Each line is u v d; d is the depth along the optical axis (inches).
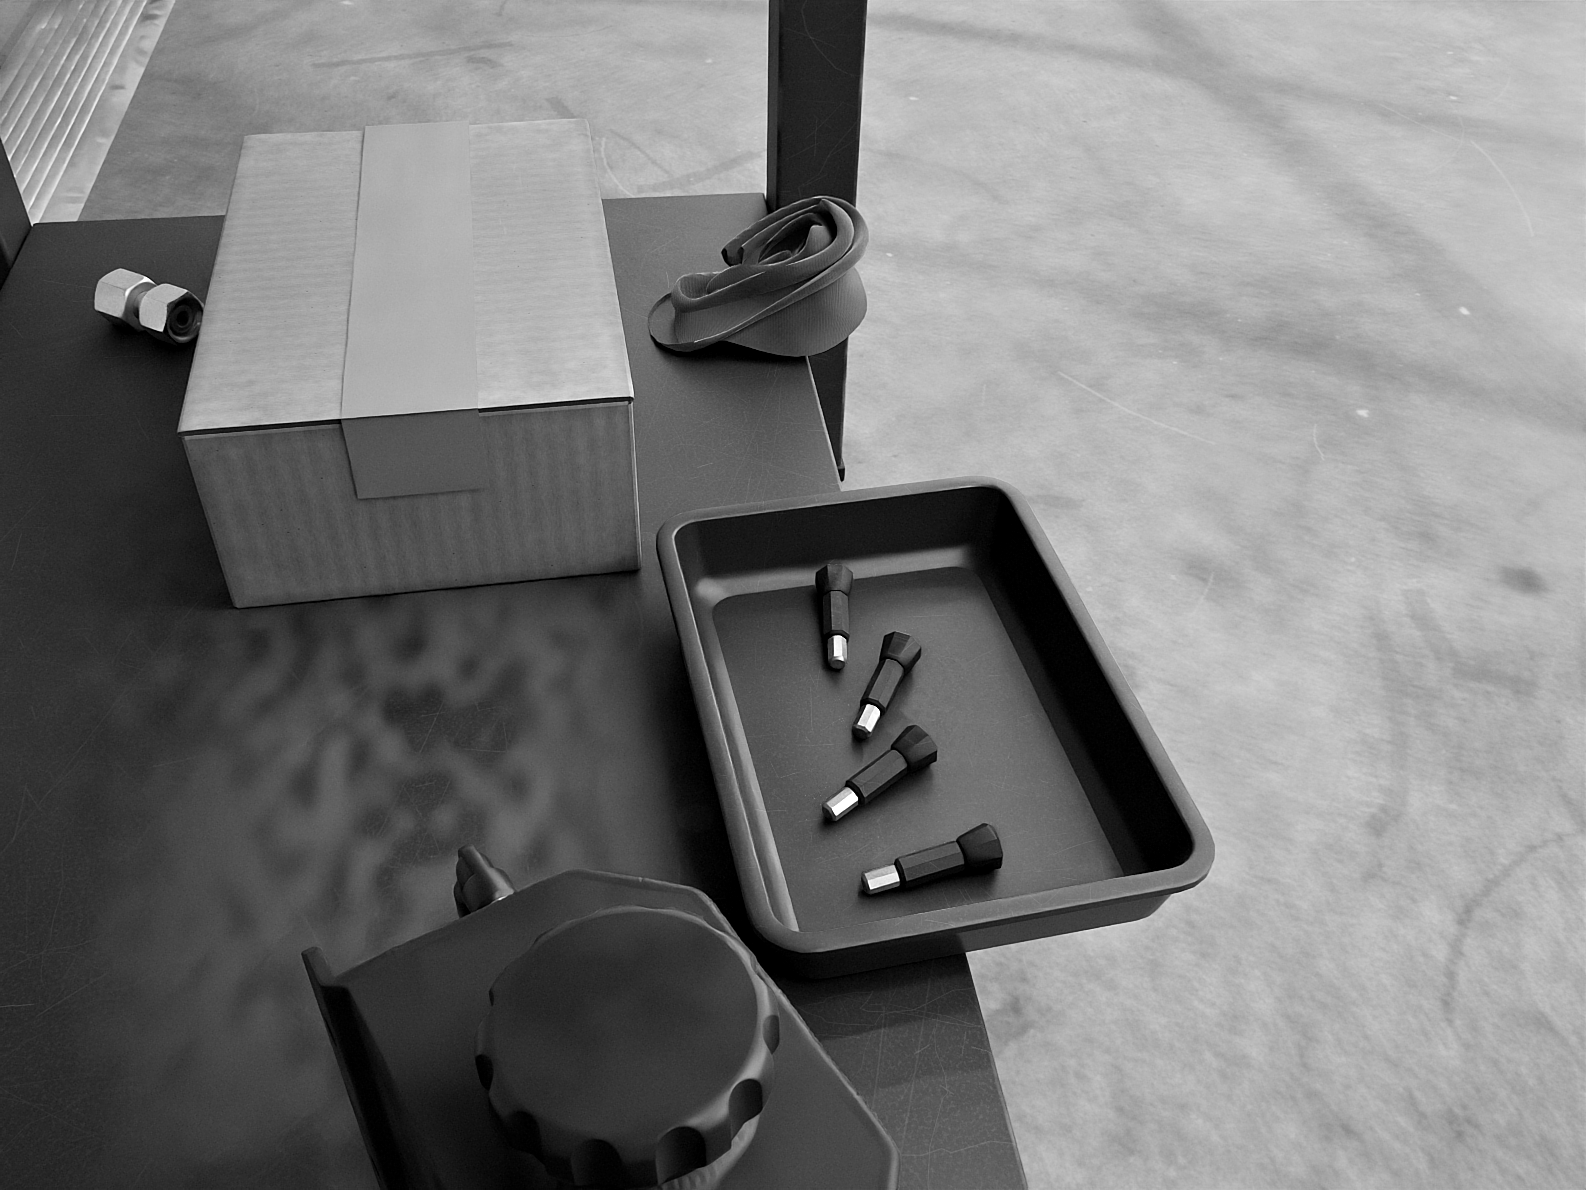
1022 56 57.49
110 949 18.23
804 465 25.90
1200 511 36.69
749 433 26.56
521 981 11.39
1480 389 41.05
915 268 45.17
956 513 23.58
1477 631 33.69
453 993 12.52
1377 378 41.33
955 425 39.12
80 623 22.48
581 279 23.80
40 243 30.88
